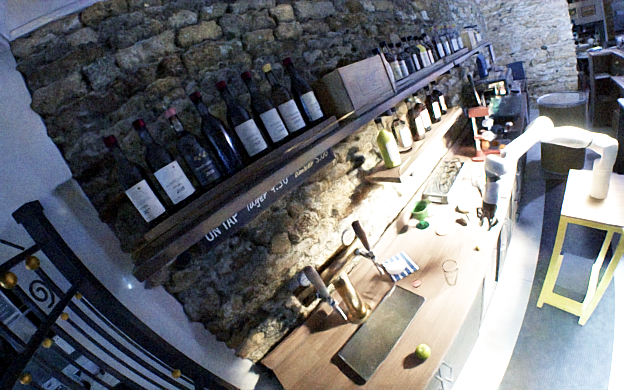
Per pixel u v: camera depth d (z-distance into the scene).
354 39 1.098
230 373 0.776
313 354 0.845
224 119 0.733
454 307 0.752
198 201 0.534
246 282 0.808
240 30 0.732
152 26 0.553
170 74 0.621
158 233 0.477
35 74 0.371
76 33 0.423
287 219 0.899
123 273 0.561
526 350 0.905
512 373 0.848
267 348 0.887
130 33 0.516
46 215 0.422
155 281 0.610
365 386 0.638
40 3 0.319
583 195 0.740
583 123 1.491
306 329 0.938
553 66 2.732
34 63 0.362
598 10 4.403
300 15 0.875
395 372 0.641
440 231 1.140
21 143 0.368
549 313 0.985
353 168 1.118
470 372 0.997
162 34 0.580
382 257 1.206
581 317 0.786
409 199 1.488
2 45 0.273
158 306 0.624
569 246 1.235
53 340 0.916
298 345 0.916
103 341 0.502
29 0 0.290
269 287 0.888
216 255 0.747
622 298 0.701
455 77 1.983
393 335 0.774
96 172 0.510
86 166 0.485
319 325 0.977
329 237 1.060
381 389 0.606
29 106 0.372
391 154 1.014
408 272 1.017
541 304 1.029
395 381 0.611
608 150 0.562
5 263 0.218
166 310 0.640
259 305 0.862
